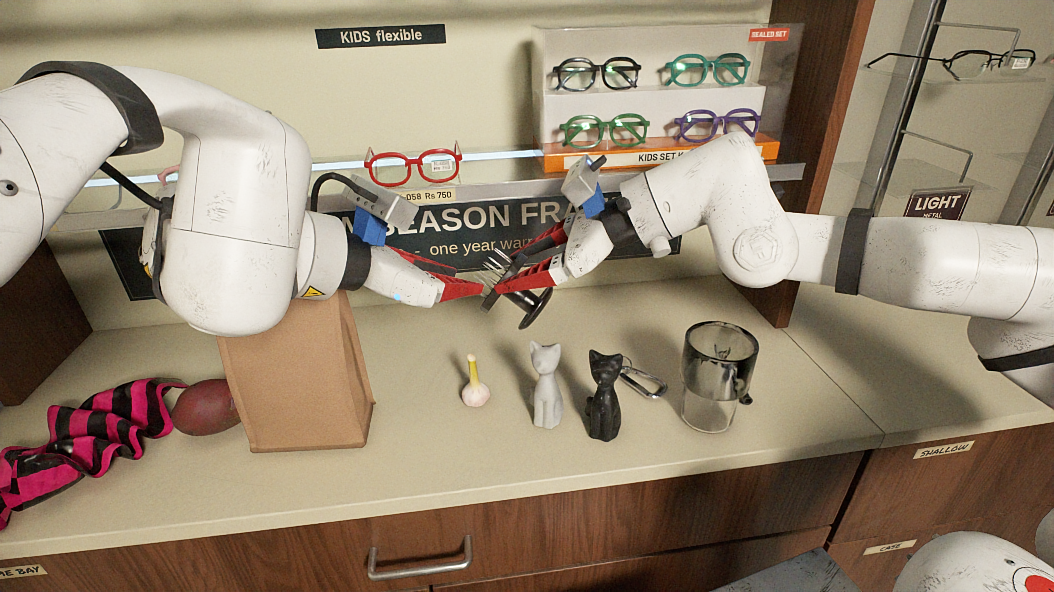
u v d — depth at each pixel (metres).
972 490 0.726
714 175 0.489
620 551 0.675
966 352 0.745
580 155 0.658
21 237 0.191
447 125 0.763
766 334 0.796
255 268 0.312
